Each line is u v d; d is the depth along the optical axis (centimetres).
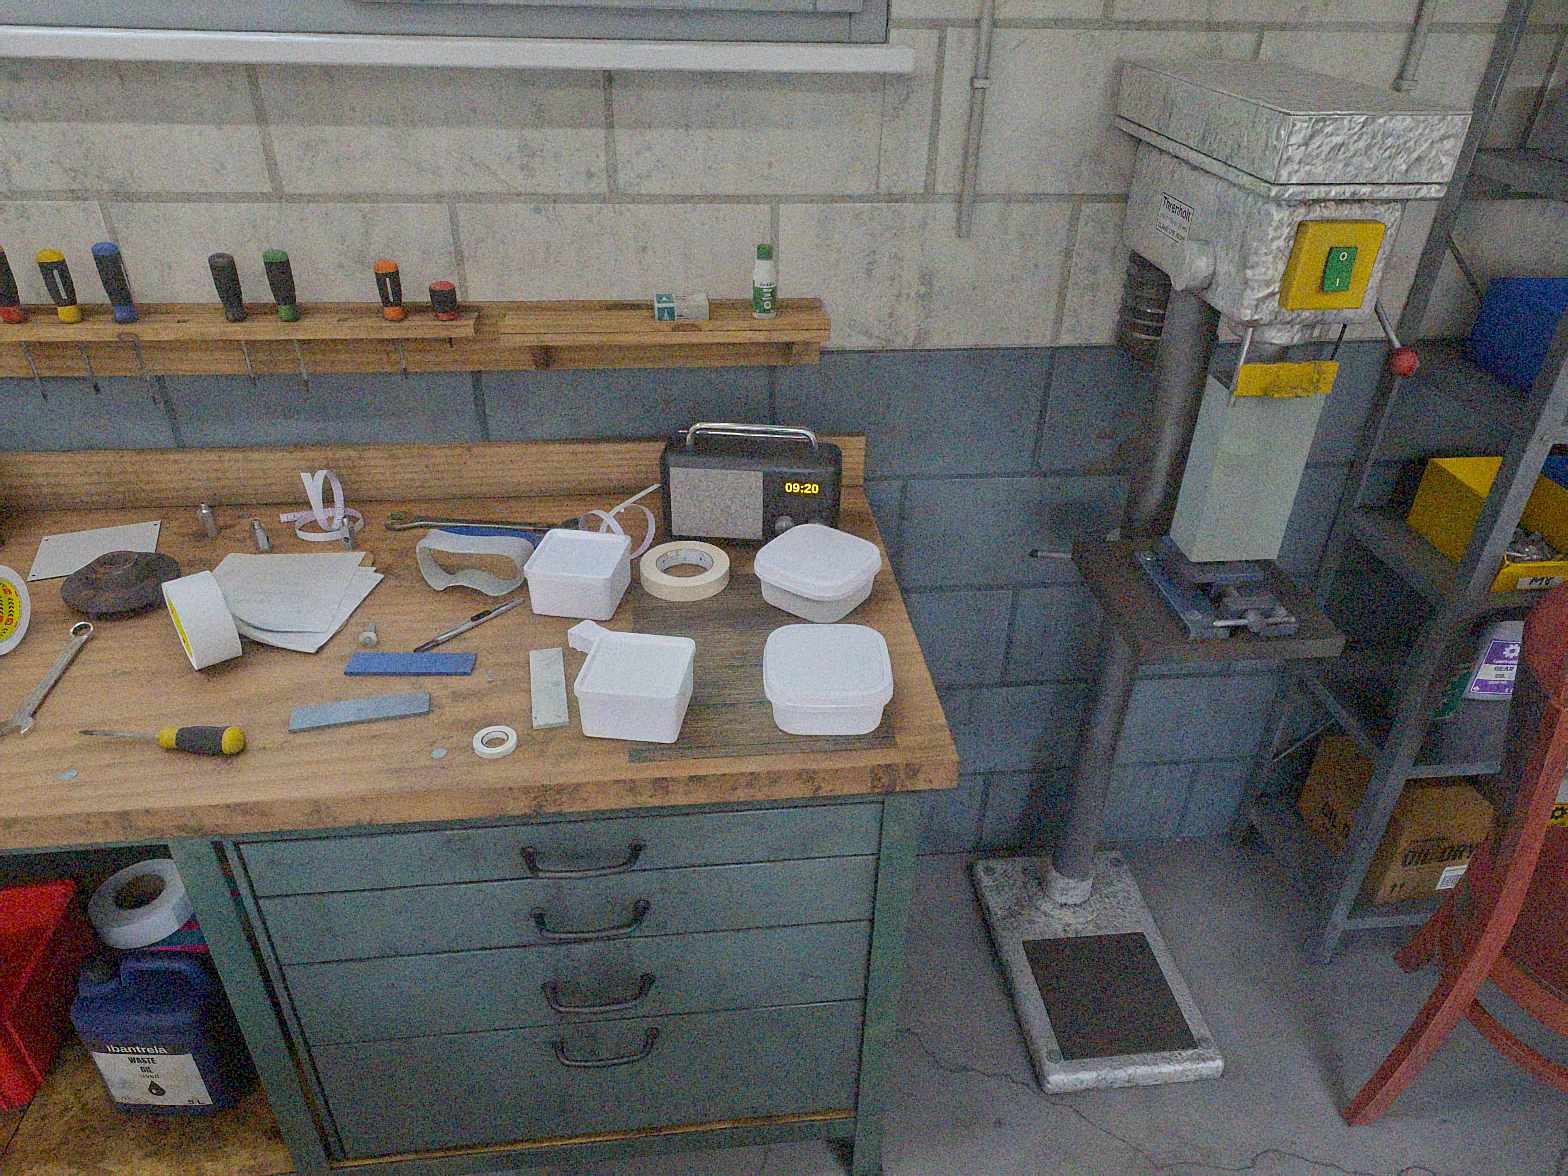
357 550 155.6
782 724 122.7
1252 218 120.5
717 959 141.5
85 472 161.4
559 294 157.9
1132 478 166.3
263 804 112.8
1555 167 149.0
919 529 186.3
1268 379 129.7
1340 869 197.4
